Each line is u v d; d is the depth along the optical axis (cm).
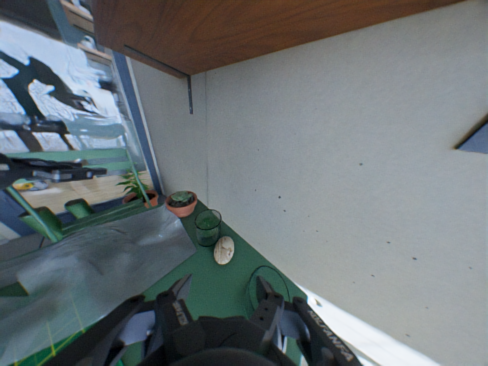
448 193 13.1
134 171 71.3
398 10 11.3
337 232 22.3
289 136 23.2
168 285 23.1
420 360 19.1
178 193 39.0
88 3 132.7
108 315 5.9
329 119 18.3
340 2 11.6
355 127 16.6
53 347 15.0
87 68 144.3
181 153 66.2
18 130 263.4
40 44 325.4
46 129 319.7
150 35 21.9
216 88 32.9
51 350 14.8
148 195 113.7
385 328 21.4
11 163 16.3
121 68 81.8
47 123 359.1
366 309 22.7
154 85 64.4
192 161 58.9
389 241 17.6
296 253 30.6
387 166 15.6
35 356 14.3
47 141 241.6
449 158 12.5
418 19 11.4
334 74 16.5
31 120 337.7
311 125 20.2
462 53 10.5
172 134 67.2
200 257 29.0
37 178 18.5
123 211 64.7
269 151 27.3
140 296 7.5
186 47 23.7
